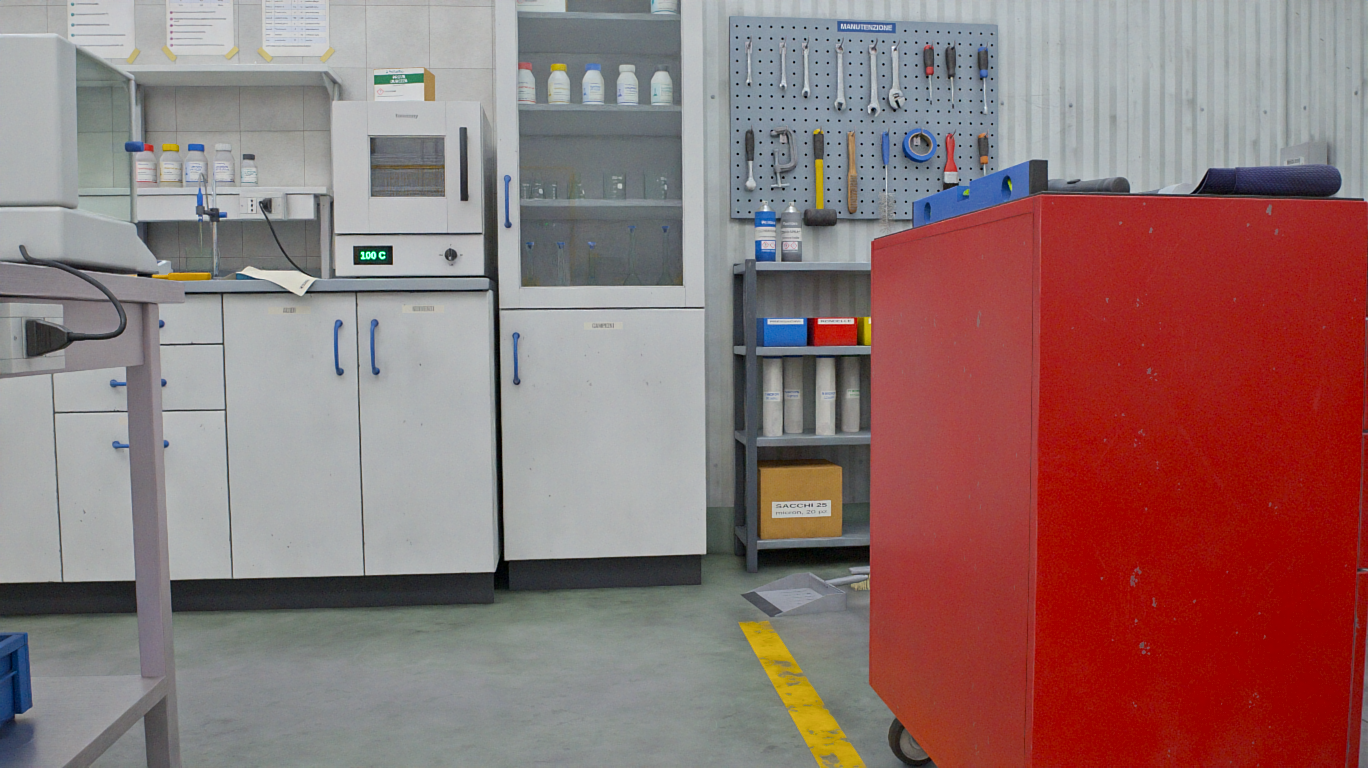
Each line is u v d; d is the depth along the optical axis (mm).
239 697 2140
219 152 3018
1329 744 1224
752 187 3370
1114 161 3559
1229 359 1179
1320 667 1216
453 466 2783
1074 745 1186
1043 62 3515
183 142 3221
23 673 1403
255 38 3227
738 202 3403
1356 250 1189
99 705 1464
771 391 3237
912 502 1596
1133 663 1188
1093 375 1162
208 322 2691
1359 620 1222
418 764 1814
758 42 3379
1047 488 1164
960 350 1389
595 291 2936
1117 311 1161
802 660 2373
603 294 2939
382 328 2741
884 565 1744
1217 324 1175
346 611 2801
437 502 2784
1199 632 1195
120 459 2687
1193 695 1199
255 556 2739
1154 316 1166
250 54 3228
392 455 2763
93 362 1390
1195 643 1196
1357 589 1219
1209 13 3570
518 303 2914
